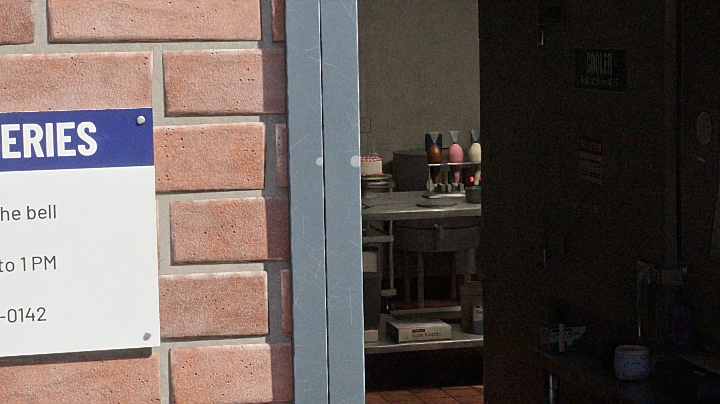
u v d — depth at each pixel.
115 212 1.698
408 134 11.223
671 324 4.819
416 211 8.326
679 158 5.002
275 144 1.739
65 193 1.684
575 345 4.764
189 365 1.736
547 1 5.869
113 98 1.692
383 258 11.263
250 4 1.717
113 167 1.693
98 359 1.715
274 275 1.752
